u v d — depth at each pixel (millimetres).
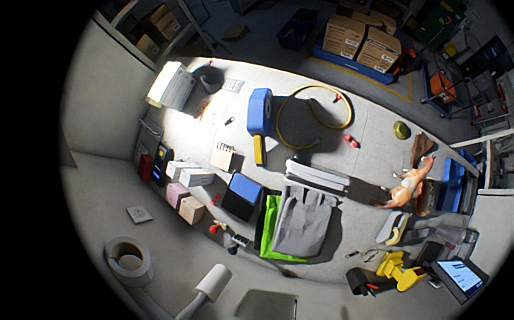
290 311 169
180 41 1058
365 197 388
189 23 497
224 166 392
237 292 189
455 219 330
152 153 423
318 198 386
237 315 113
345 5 1125
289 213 363
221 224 357
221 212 381
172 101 391
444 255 284
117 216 121
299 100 455
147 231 189
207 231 364
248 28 1724
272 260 347
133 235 130
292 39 1376
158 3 440
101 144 192
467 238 212
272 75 478
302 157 418
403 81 1495
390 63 1148
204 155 421
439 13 858
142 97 416
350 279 283
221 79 482
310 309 185
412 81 1502
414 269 194
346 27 1010
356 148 421
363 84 1470
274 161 416
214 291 126
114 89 221
